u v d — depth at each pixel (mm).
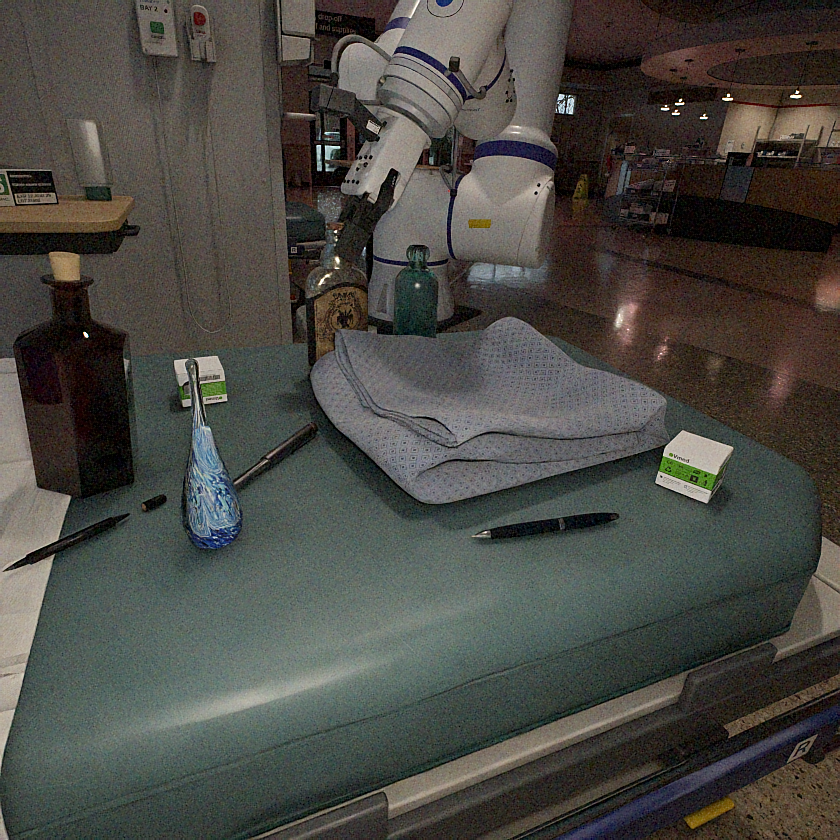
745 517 492
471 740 393
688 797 401
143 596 371
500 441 498
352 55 763
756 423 2241
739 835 851
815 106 12103
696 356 2994
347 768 347
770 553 466
